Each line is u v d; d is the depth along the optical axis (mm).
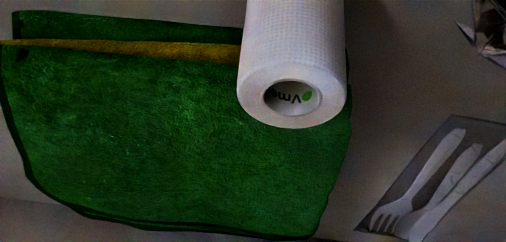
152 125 298
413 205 437
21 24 292
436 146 367
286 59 199
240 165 321
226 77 265
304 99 227
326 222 475
